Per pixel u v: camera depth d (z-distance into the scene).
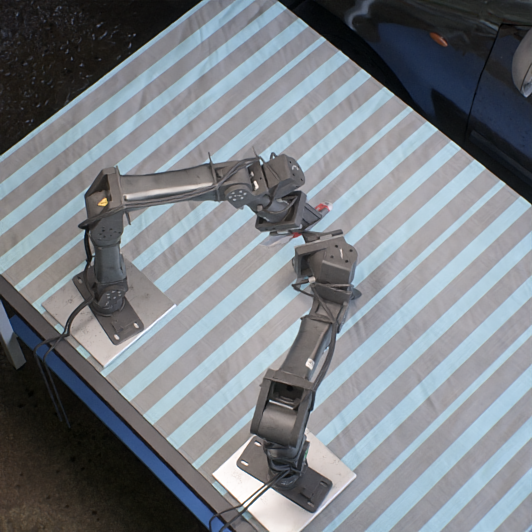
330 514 2.630
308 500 2.620
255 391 2.751
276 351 2.793
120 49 4.247
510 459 2.681
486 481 2.660
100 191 2.507
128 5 4.330
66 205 2.958
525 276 2.871
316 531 2.614
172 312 2.836
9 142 4.085
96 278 2.681
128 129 3.050
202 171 2.458
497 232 2.922
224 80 3.112
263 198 2.533
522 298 2.847
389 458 2.683
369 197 2.964
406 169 2.997
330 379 2.763
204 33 3.175
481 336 2.806
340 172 2.995
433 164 3.003
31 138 3.040
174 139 3.037
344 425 2.716
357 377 2.765
